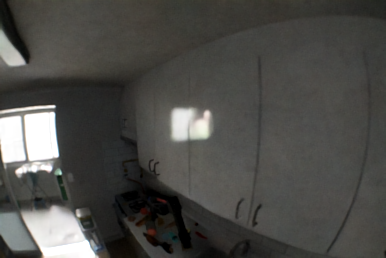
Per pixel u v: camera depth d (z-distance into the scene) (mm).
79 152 1442
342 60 278
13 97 718
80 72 905
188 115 794
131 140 1480
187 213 1427
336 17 253
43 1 136
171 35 591
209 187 728
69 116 1322
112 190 1761
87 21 350
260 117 524
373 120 230
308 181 397
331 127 339
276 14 374
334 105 325
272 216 492
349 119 293
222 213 678
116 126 1778
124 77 1285
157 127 1046
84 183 1486
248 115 549
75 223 1807
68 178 1325
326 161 354
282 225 458
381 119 207
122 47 652
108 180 1721
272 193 494
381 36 142
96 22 377
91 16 330
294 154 434
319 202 363
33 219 1326
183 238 957
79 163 1443
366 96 240
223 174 659
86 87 1419
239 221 607
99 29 431
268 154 503
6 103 644
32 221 1262
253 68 510
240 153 589
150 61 927
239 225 981
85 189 1491
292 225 429
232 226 1029
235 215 569
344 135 308
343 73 286
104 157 1677
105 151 1684
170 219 1364
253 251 881
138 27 487
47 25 254
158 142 1054
